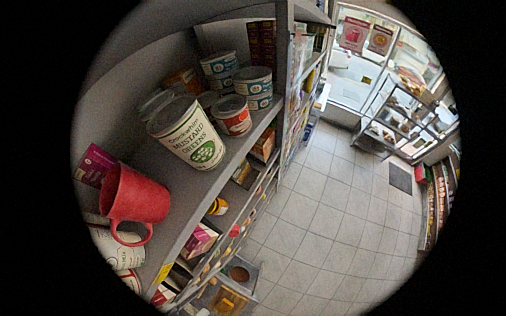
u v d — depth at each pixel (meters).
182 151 0.121
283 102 0.301
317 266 0.981
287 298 0.749
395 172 1.486
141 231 0.116
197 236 0.219
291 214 1.425
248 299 0.384
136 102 0.187
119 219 0.064
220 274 0.573
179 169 0.185
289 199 1.540
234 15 0.197
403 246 0.740
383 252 0.833
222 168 0.182
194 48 0.253
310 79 0.620
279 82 0.255
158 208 0.122
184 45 0.220
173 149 0.115
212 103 0.191
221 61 0.181
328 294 0.691
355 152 1.831
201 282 0.313
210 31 0.254
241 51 0.424
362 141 1.745
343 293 0.642
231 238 0.461
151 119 0.104
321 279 0.858
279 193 1.598
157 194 0.128
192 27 0.187
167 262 0.102
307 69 0.380
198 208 0.151
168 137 0.097
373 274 0.680
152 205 0.112
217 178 0.174
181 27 0.141
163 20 0.059
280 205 1.506
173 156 0.202
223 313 0.272
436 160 0.899
